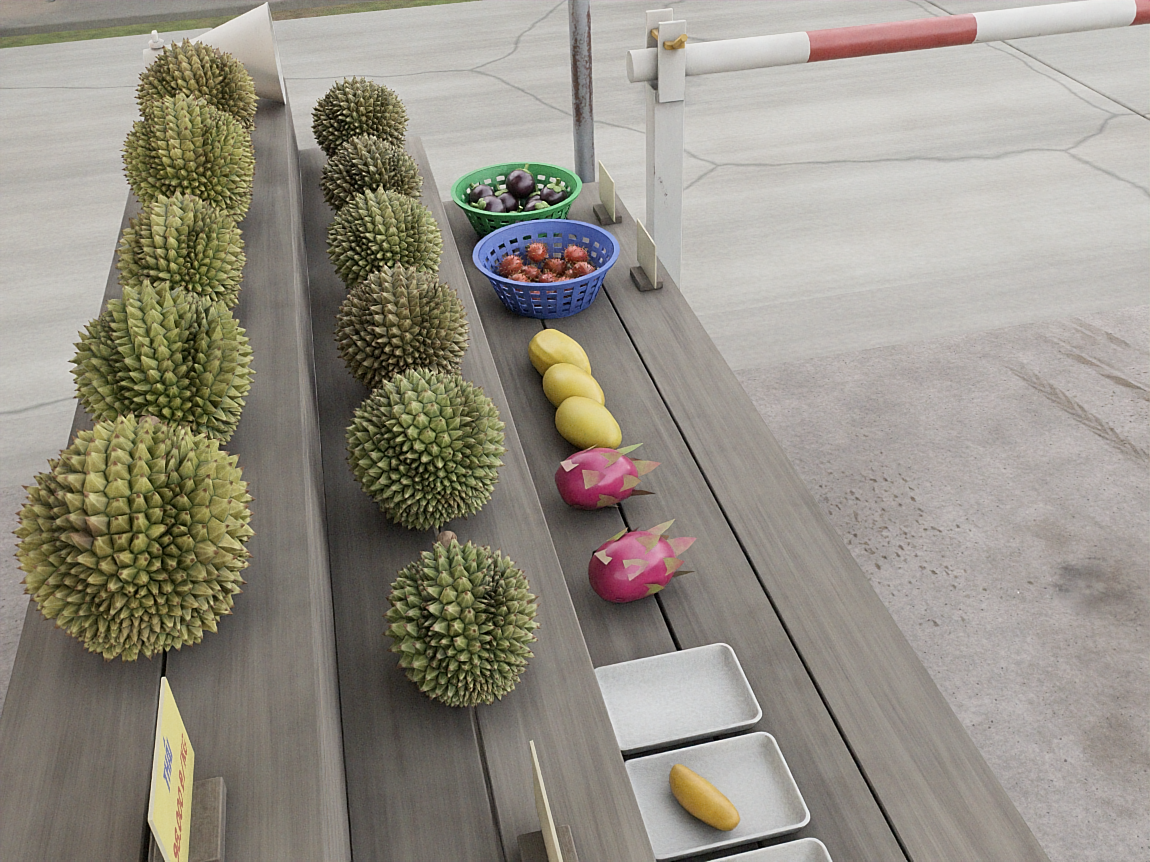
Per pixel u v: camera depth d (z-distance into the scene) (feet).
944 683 7.420
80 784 2.727
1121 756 6.897
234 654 3.056
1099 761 6.873
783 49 7.946
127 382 3.494
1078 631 7.754
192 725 2.860
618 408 5.684
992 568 8.297
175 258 4.256
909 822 3.672
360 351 4.641
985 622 7.855
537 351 5.826
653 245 6.459
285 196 5.587
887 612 4.452
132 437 2.944
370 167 5.987
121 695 2.955
